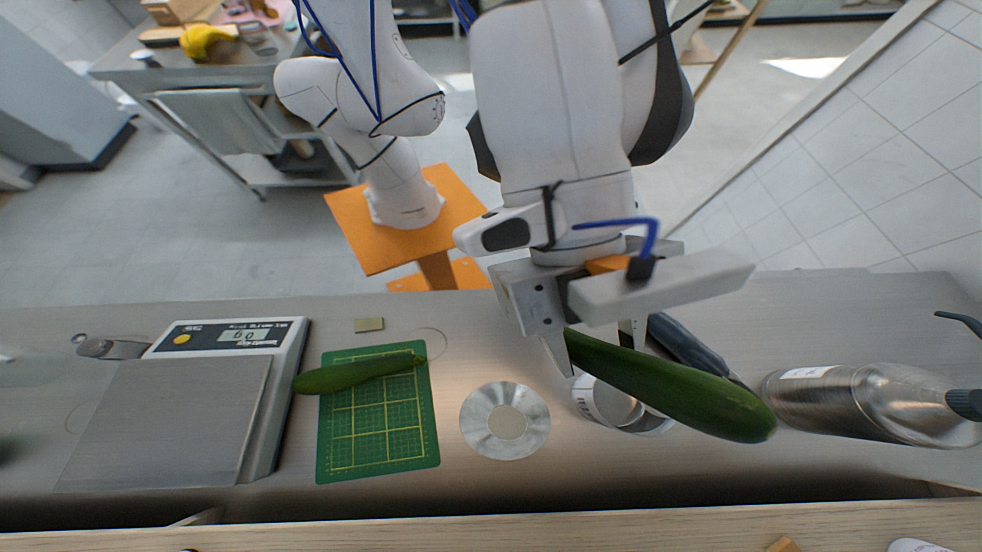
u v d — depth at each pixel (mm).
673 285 154
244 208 1850
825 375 418
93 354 465
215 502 439
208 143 1339
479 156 253
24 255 1703
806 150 842
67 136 1843
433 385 515
